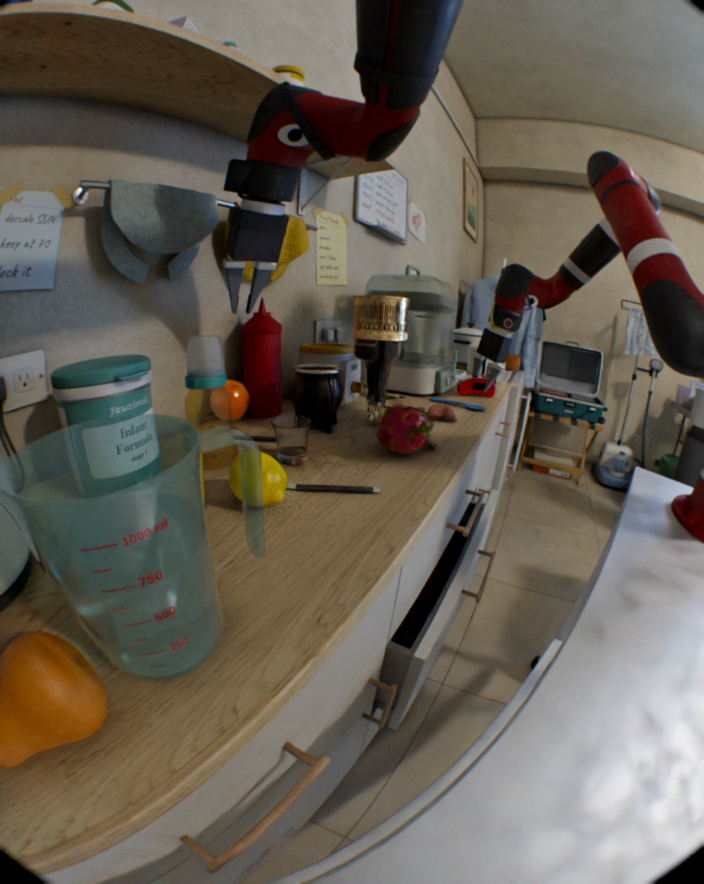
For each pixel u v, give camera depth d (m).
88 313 0.387
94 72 0.168
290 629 0.213
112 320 0.426
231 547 0.295
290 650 0.195
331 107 0.285
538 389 2.497
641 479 0.548
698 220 1.358
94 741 0.094
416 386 0.873
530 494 2.054
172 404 0.563
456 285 1.981
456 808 0.108
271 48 0.428
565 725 0.153
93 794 0.060
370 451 0.530
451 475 0.458
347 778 0.555
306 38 0.480
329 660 0.223
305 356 0.712
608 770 0.098
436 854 0.075
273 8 0.349
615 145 1.399
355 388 0.734
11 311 0.278
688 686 0.130
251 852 0.185
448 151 1.495
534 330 1.836
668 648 0.183
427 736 0.679
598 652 0.212
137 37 0.138
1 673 0.071
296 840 0.356
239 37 0.352
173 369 0.550
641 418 2.195
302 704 0.200
